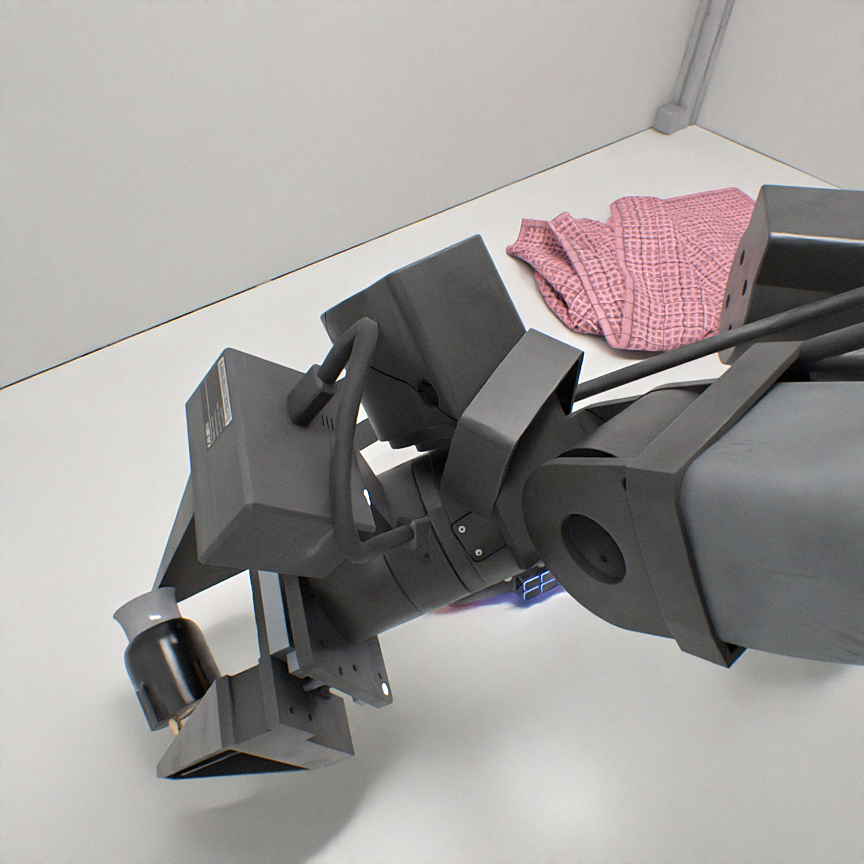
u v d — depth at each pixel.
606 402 0.261
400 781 0.376
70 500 0.491
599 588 0.213
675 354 0.270
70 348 0.581
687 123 0.941
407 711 0.402
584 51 0.772
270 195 0.619
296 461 0.218
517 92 0.742
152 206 0.555
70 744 0.382
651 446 0.178
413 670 0.418
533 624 0.442
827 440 0.153
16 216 0.494
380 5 0.580
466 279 0.248
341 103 0.611
